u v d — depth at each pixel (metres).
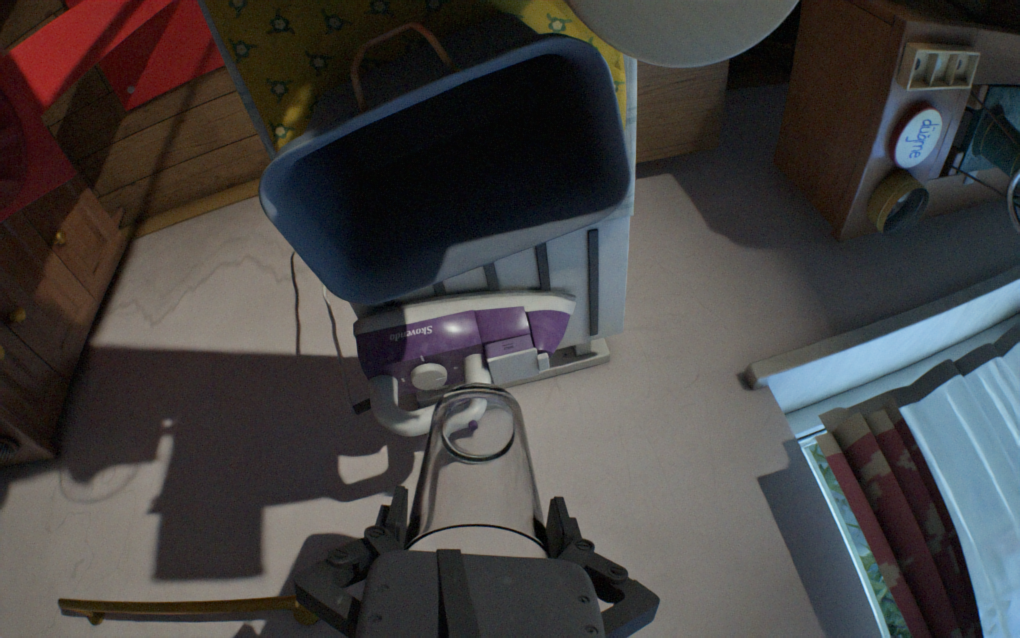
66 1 0.800
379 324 0.559
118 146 1.131
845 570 0.499
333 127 0.249
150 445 0.796
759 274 0.825
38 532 0.693
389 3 0.323
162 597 0.608
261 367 0.874
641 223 0.953
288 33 0.324
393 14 0.330
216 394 0.849
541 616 0.174
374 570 0.197
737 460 0.628
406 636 0.158
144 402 0.864
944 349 0.794
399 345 0.547
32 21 0.803
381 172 0.416
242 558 0.643
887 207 0.666
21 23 0.792
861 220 0.740
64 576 0.633
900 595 0.384
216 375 0.879
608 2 0.140
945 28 0.466
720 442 0.650
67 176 0.448
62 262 0.940
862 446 0.501
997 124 0.567
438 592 0.183
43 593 0.610
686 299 0.818
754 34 0.153
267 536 0.662
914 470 0.468
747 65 1.290
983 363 0.548
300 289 0.990
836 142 0.706
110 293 1.125
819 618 0.471
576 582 0.199
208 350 0.925
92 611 0.576
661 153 0.968
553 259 0.570
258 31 0.316
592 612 0.180
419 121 0.397
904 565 0.410
